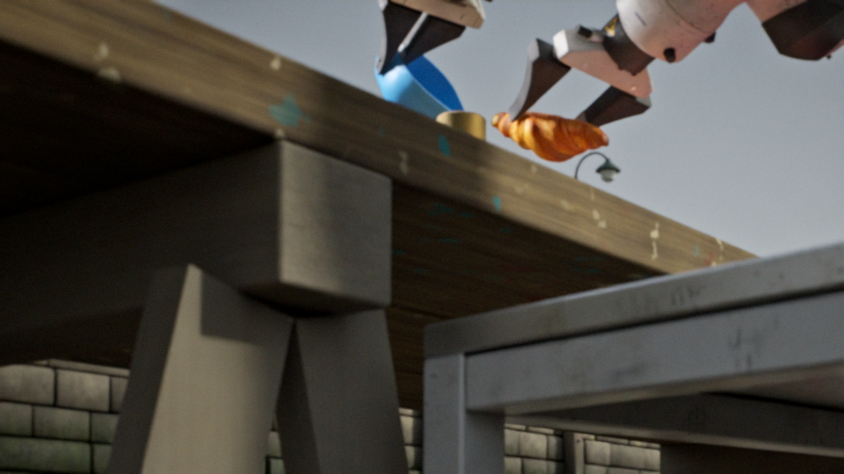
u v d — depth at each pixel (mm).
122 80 484
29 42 453
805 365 454
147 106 508
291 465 606
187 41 509
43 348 709
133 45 489
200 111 515
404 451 643
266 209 549
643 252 787
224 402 551
